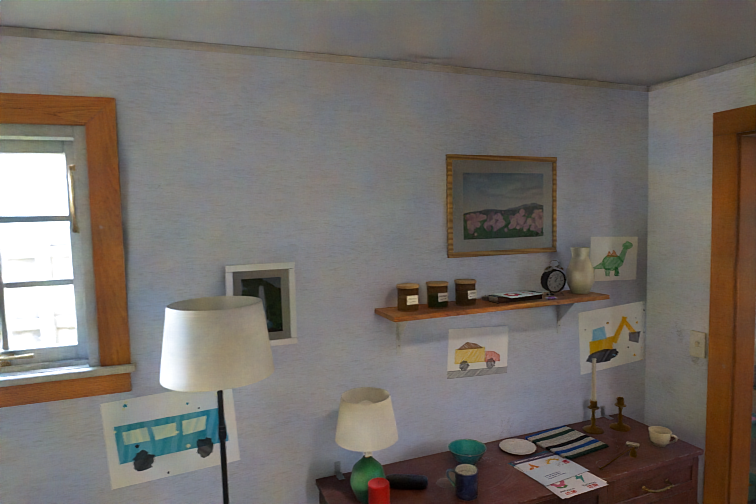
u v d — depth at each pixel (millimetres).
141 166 1639
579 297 2090
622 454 1969
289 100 1800
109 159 1588
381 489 1603
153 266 1669
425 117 1996
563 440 2156
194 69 1679
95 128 1568
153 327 1680
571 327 2326
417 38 1687
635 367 2490
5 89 1490
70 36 1538
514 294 2043
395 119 1951
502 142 2132
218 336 1402
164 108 1653
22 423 1556
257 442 1829
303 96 1817
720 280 2116
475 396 2157
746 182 2044
